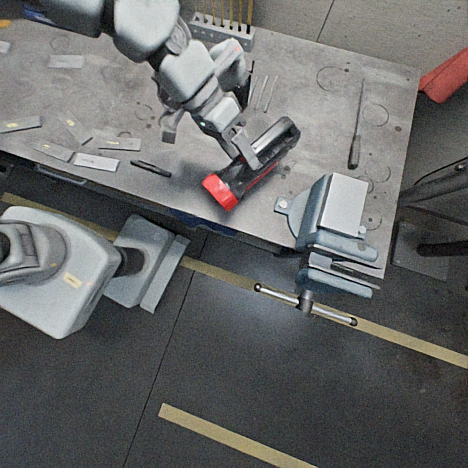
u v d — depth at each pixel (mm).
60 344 1297
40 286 550
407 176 1145
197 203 540
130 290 1128
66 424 1209
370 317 1311
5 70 633
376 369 1252
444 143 872
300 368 1257
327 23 619
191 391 1237
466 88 658
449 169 997
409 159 1022
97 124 591
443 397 1218
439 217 1431
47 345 1297
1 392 1246
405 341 1281
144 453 1177
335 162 560
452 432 1183
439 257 1359
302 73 620
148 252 1169
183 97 277
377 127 580
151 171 560
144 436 1193
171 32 232
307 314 1319
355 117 588
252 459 1166
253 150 348
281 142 407
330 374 1248
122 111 599
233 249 1407
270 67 626
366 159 561
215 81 289
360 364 1258
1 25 662
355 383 1237
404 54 628
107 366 1269
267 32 653
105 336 1304
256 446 1178
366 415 1204
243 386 1240
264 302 1336
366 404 1215
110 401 1231
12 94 615
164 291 1343
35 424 1211
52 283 551
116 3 201
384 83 610
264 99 603
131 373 1260
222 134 304
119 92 613
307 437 1185
